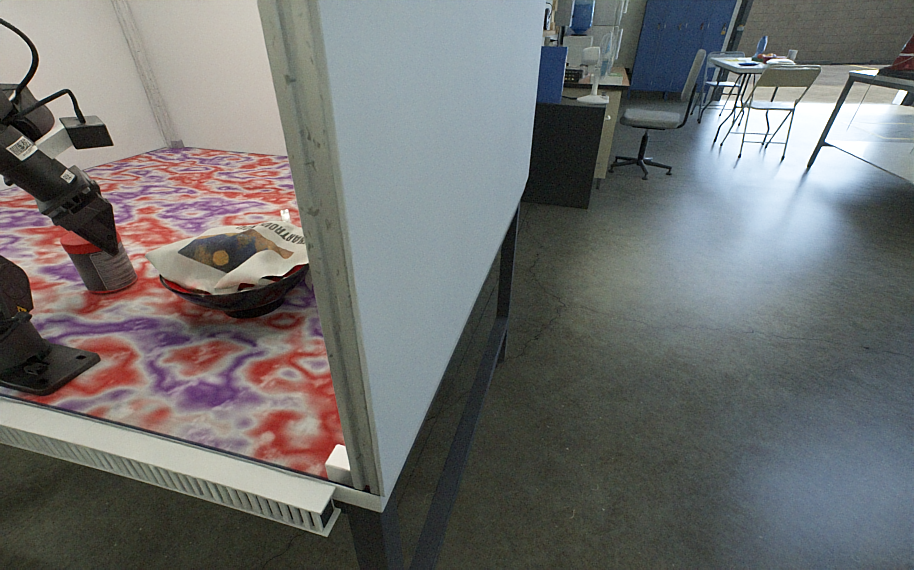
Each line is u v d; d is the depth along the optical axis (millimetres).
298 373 586
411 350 444
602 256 2442
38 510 1167
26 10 1177
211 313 703
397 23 298
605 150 3252
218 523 1132
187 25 1364
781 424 1430
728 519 1155
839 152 4422
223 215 1053
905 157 3363
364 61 262
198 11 1332
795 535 1125
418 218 402
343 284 301
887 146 3660
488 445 1348
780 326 1892
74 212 655
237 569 1039
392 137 319
